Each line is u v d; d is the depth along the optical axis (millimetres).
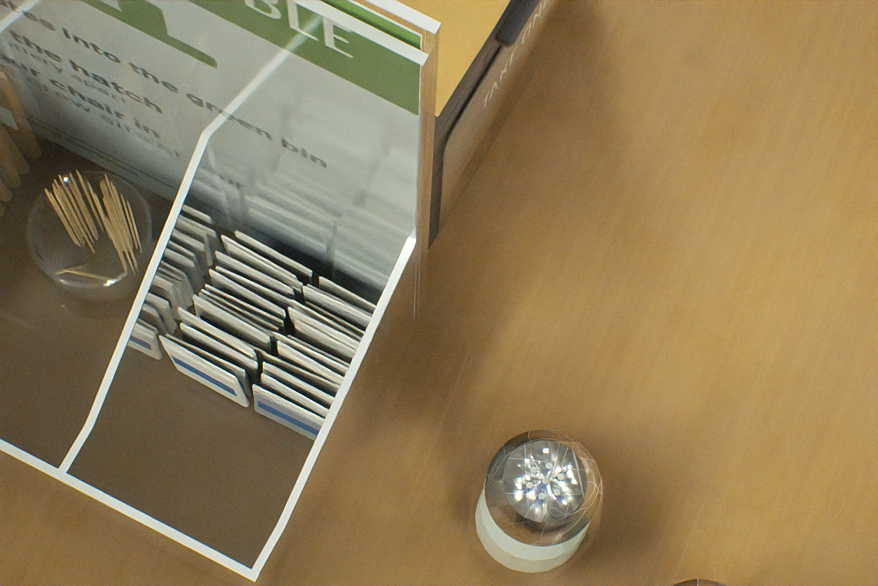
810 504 833
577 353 844
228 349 792
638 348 845
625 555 827
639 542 828
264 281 805
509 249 854
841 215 859
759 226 858
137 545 824
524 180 860
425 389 840
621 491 832
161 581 821
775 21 878
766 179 862
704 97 870
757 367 845
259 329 801
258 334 795
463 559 825
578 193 859
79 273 794
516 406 839
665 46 874
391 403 838
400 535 827
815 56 875
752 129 867
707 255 855
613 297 850
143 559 823
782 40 876
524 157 862
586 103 868
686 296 851
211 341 793
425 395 839
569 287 850
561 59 872
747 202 860
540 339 845
